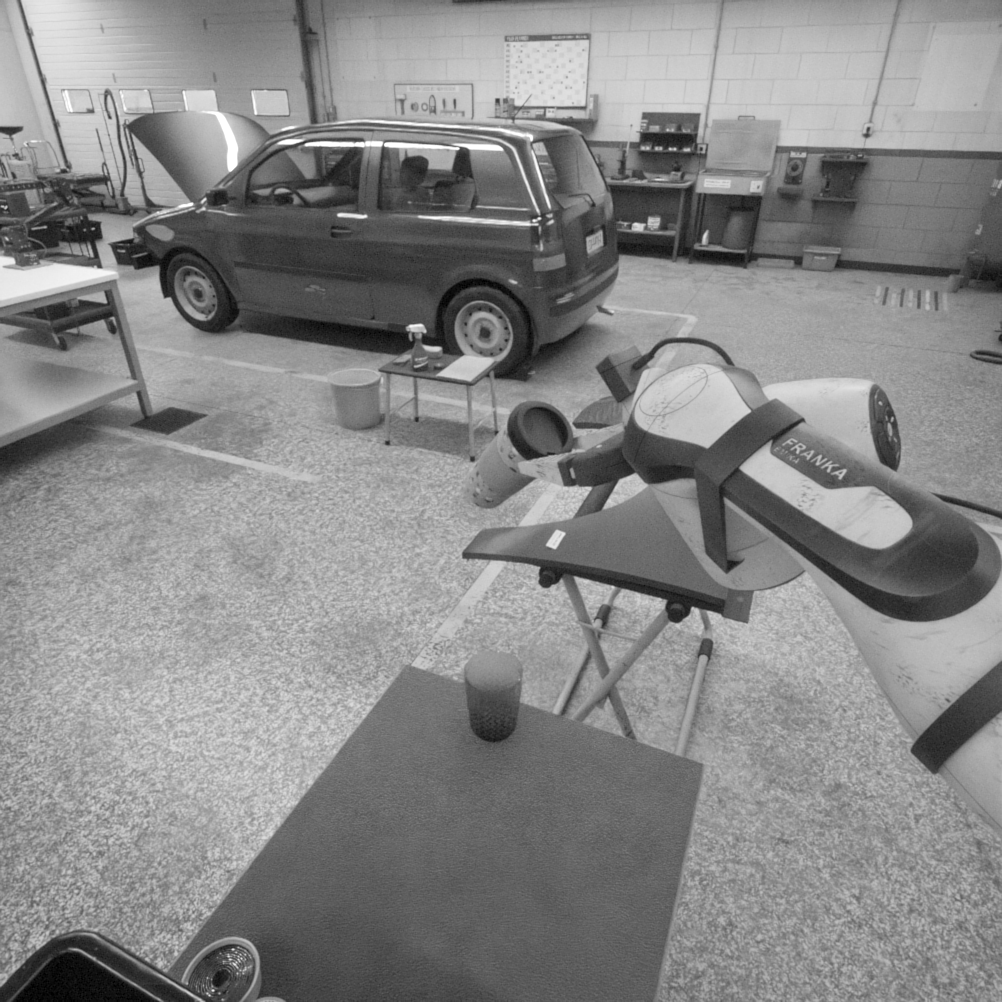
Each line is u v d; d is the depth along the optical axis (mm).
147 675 2125
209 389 4214
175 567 2615
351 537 2800
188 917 1499
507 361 4290
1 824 1688
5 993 487
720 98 7101
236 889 760
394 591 2495
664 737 1929
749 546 464
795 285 6684
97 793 1764
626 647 2246
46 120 10884
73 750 1880
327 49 8523
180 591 2488
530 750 924
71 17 9737
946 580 290
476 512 2975
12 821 1695
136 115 10079
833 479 345
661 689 2087
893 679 313
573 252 4134
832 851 1639
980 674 280
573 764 905
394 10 7987
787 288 6575
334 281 4523
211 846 1641
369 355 4789
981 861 1619
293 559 2665
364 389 3578
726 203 7538
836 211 7158
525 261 3957
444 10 7770
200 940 714
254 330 5289
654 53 7149
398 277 4313
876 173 6868
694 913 1512
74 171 11086
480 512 2976
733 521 452
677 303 6065
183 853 1625
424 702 997
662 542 1308
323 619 2359
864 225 7117
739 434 390
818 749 1897
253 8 8602
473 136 3923
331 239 4369
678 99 7257
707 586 1193
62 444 3535
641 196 7856
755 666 2174
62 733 1930
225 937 716
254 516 2937
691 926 1488
